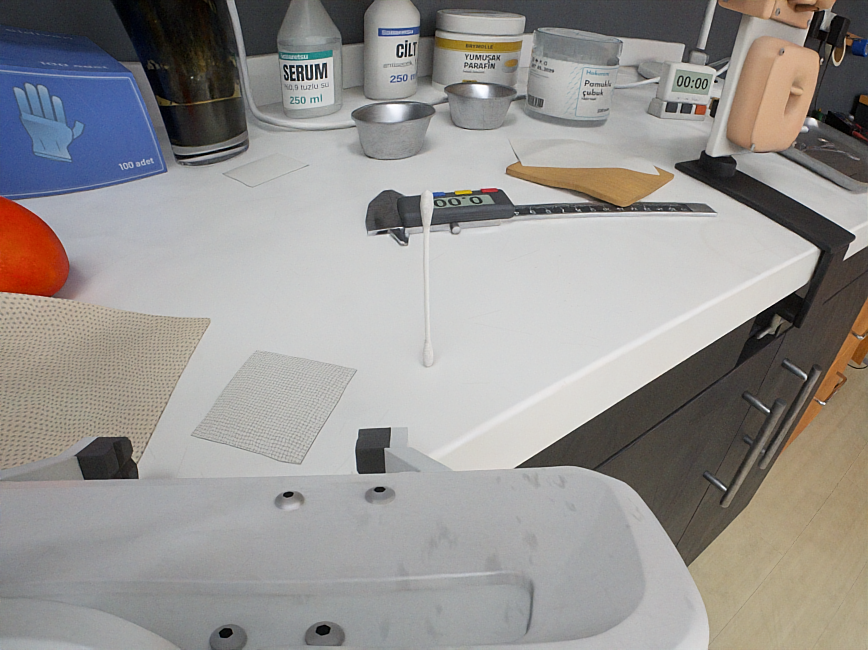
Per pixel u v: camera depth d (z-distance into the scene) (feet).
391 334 0.745
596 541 0.307
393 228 0.926
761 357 1.695
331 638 0.226
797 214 1.291
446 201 0.950
